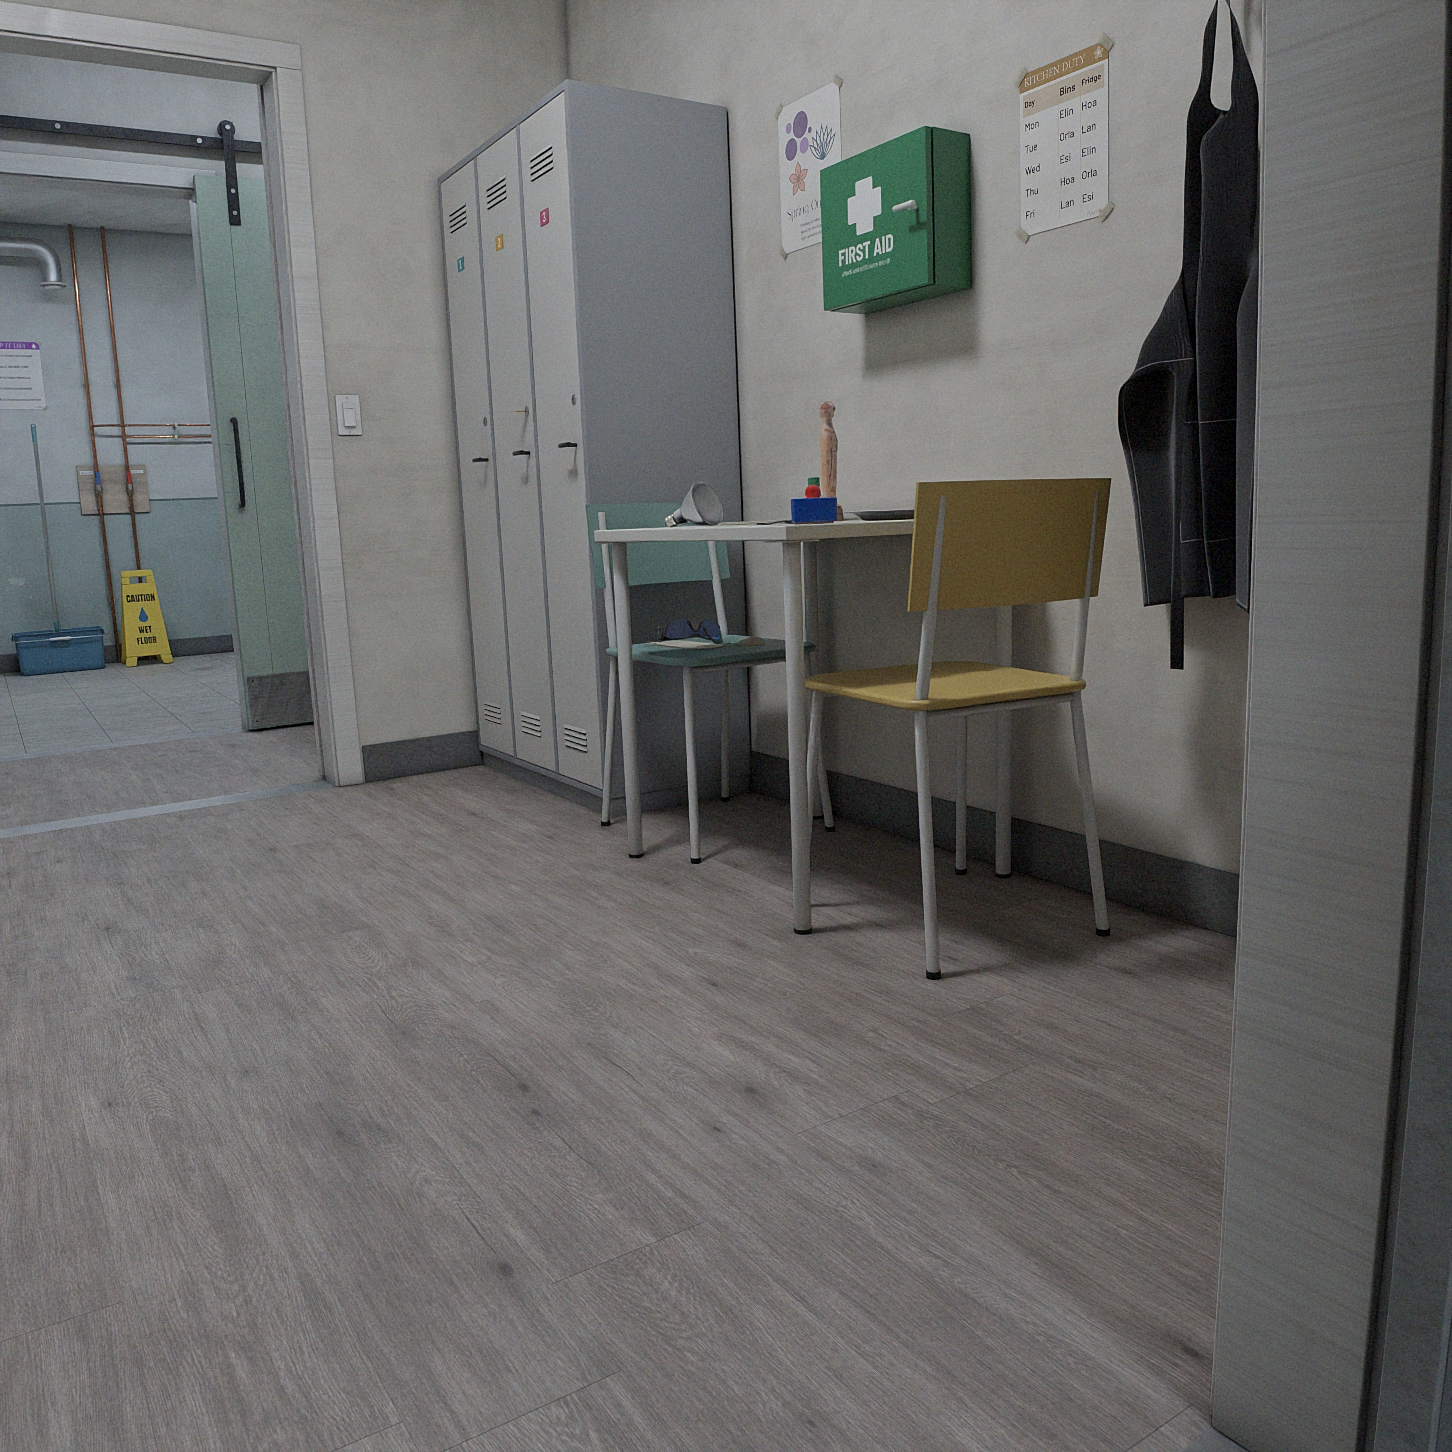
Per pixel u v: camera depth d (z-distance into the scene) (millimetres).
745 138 2941
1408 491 734
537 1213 1308
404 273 3472
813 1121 1488
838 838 2783
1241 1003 886
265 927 2301
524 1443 972
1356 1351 836
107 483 7330
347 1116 1541
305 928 2287
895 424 2618
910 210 2322
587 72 3565
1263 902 859
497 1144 1459
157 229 7238
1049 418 2252
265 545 4538
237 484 4453
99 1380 1055
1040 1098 1520
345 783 3558
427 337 3534
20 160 3965
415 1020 1840
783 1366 1053
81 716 5208
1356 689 780
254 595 4539
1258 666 839
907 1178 1350
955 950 2047
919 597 1854
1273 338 796
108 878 2672
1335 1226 840
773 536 2021
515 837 2902
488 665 3619
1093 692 2249
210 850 2883
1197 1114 1460
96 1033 1824
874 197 2403
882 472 2675
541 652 3271
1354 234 739
